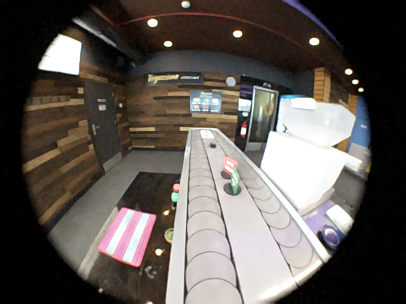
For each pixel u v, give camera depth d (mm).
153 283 192
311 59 1199
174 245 173
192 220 244
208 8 803
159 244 369
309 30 562
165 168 2273
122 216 475
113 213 478
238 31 1248
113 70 1768
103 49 1246
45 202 463
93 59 1118
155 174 931
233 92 2600
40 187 448
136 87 2463
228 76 2441
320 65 1197
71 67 736
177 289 85
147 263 269
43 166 539
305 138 353
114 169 2034
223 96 2646
